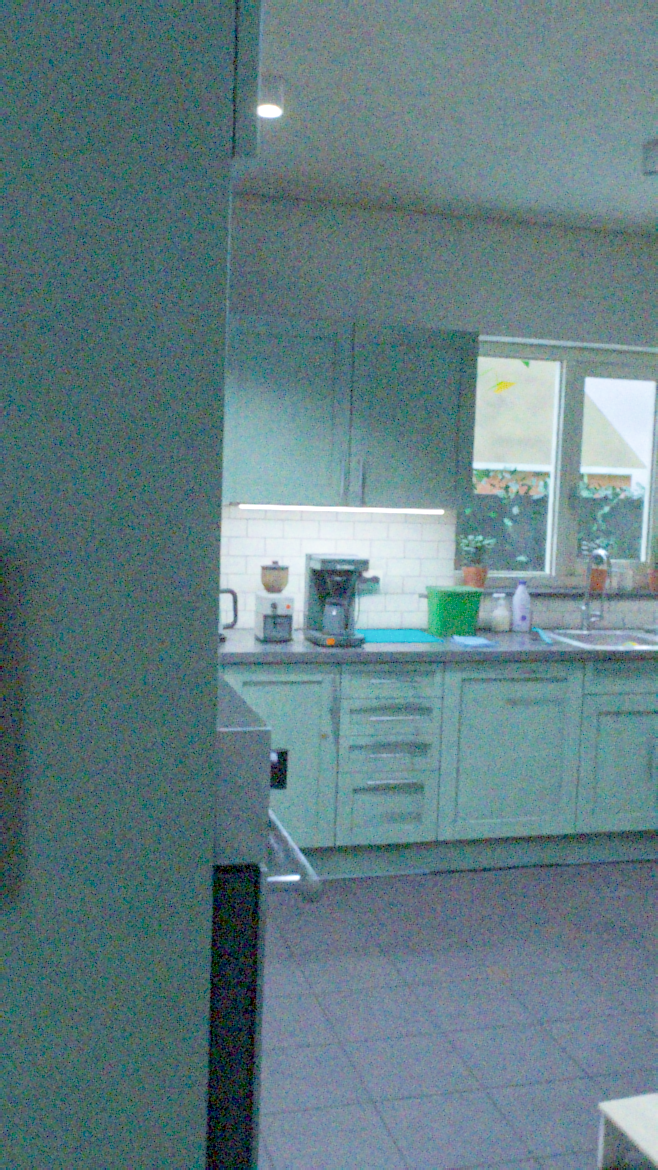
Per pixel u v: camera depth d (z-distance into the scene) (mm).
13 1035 841
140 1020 865
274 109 3265
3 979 835
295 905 4057
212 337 828
